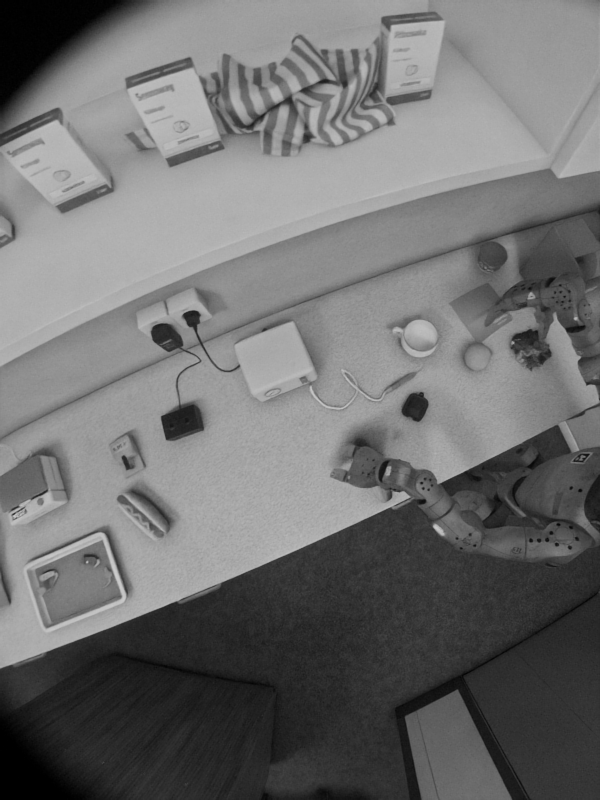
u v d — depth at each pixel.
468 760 1.012
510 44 0.266
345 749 1.408
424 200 0.702
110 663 1.299
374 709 1.460
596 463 0.634
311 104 0.263
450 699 1.379
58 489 0.713
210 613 1.489
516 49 0.263
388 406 0.846
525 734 1.022
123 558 0.721
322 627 1.522
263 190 0.264
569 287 0.546
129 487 0.755
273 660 1.471
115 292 0.237
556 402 0.886
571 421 1.699
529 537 0.598
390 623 1.550
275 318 0.868
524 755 0.939
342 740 1.417
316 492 0.792
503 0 0.243
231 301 0.747
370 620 1.546
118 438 0.775
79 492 0.740
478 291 0.932
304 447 0.810
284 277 0.755
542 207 0.911
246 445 0.799
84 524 0.726
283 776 1.354
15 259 0.235
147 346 0.746
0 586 0.655
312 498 0.788
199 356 0.832
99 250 0.242
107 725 0.940
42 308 0.229
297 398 0.832
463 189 0.714
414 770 1.056
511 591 1.622
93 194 0.246
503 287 0.942
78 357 0.654
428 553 1.630
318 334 0.868
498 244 0.913
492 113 0.306
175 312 0.635
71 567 0.699
